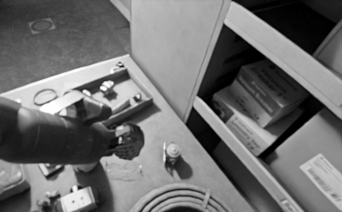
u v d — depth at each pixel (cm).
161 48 80.0
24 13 244.1
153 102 89.9
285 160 58.8
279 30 50.4
